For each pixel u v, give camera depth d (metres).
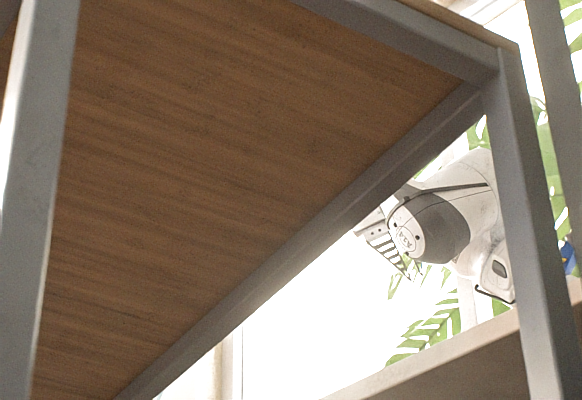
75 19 0.595
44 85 0.559
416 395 1.259
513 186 0.751
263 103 0.869
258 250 1.039
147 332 1.164
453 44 0.789
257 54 0.824
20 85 0.552
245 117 0.883
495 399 1.269
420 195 1.304
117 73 0.840
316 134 0.901
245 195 0.968
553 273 0.709
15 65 0.577
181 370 1.182
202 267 1.062
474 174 1.335
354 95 0.862
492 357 1.187
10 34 0.805
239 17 0.793
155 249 1.036
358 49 0.821
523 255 0.720
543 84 0.696
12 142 0.530
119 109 0.873
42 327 1.153
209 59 0.828
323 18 0.795
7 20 0.760
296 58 0.828
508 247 0.736
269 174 0.944
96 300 1.110
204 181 0.951
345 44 0.816
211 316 1.117
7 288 0.486
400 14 0.772
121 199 0.971
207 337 1.124
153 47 0.817
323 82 0.850
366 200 0.934
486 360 1.192
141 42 0.813
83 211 0.985
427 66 0.836
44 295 1.101
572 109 0.669
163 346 1.189
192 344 1.137
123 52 0.821
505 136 0.776
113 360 1.213
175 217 0.994
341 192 0.960
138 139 0.904
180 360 1.163
